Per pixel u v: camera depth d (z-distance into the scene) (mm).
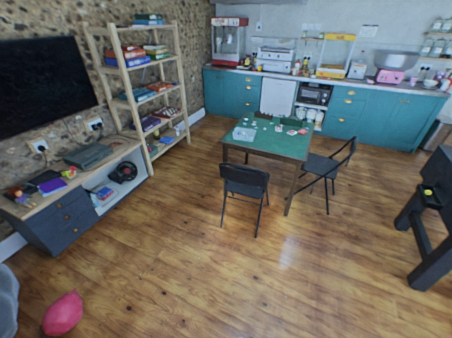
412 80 2980
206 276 1670
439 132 3073
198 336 1361
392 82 2933
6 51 1387
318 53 3474
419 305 1528
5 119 1465
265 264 1758
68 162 1871
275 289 1600
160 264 1742
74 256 1786
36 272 1672
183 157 3020
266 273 1697
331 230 2045
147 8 2465
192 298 1540
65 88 1758
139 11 2378
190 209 2231
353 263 1778
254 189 1835
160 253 1821
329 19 3191
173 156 3037
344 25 3159
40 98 1618
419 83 3029
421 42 2930
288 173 2761
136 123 2245
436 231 2057
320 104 3399
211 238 1950
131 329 1385
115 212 2181
